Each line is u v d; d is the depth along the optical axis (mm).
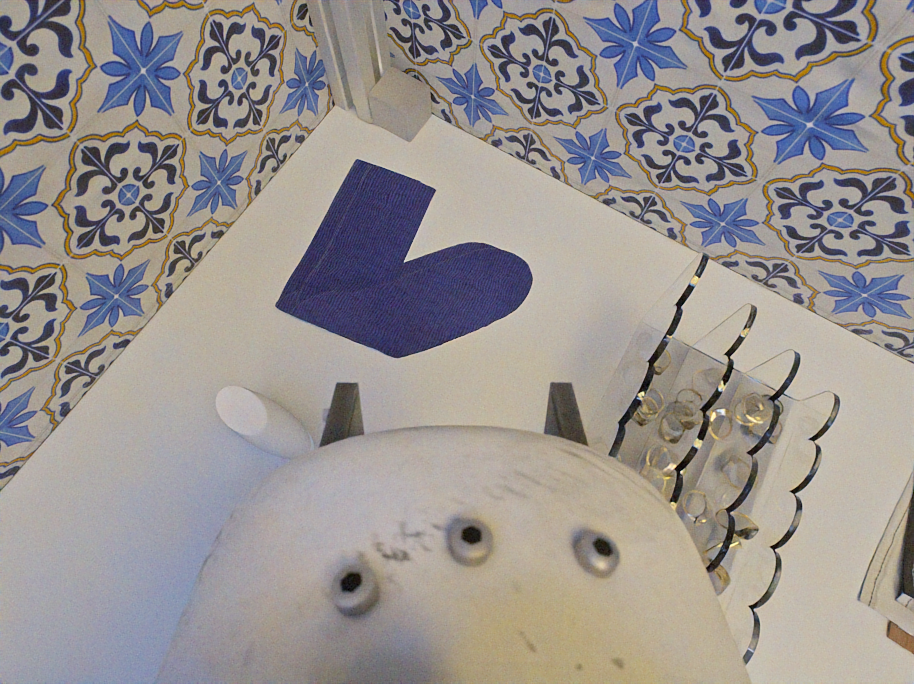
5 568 380
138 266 400
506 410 422
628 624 59
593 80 379
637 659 56
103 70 305
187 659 62
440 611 57
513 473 73
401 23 434
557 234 471
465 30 404
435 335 435
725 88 332
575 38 359
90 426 412
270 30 395
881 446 419
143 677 361
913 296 386
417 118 483
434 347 437
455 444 77
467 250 461
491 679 52
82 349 394
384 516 67
